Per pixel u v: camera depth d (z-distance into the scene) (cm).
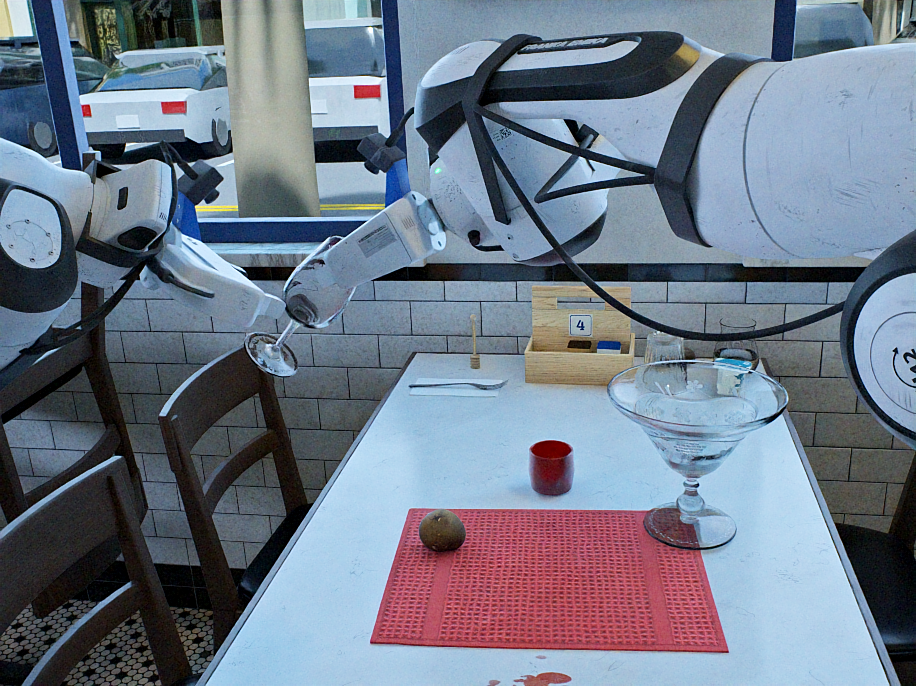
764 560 111.9
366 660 97.4
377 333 198.4
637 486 131.2
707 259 180.5
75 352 181.6
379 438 150.7
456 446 146.5
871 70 42.8
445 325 195.0
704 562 112.1
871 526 193.5
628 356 165.2
